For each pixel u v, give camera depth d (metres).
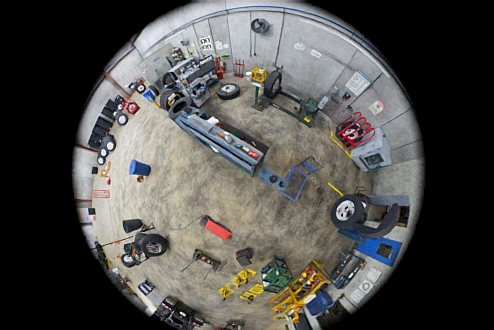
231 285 1.971
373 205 2.299
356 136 2.289
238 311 1.535
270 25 0.933
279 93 3.312
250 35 1.483
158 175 2.730
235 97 3.270
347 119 2.335
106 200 2.411
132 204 2.488
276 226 2.420
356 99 1.577
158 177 2.716
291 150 2.819
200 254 2.068
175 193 2.613
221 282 1.996
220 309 1.541
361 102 1.495
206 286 1.914
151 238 1.716
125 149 3.068
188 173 2.729
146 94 2.910
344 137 2.647
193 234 2.373
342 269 1.652
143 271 1.699
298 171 2.392
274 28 1.007
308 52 1.362
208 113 3.138
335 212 1.974
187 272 2.030
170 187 2.649
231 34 1.553
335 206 2.088
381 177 2.100
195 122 1.610
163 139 3.004
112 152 3.151
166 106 2.412
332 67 1.335
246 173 2.707
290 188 2.317
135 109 3.505
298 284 1.710
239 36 1.610
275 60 2.201
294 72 2.352
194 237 2.354
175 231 2.370
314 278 1.458
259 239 2.355
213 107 3.191
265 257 2.228
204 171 2.733
